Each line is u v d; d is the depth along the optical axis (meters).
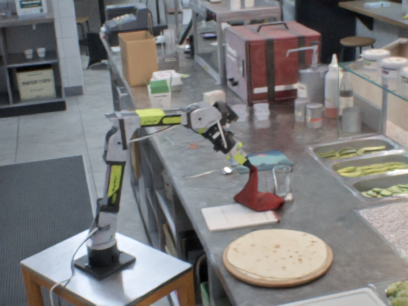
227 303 1.935
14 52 6.557
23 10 6.104
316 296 1.604
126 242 2.161
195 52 4.007
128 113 1.933
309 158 2.447
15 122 6.115
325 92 2.862
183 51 4.271
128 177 4.732
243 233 1.929
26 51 6.190
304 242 1.821
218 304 1.959
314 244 1.807
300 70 2.933
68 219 4.150
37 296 2.111
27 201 4.435
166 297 3.266
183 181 2.311
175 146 2.646
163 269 1.989
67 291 1.923
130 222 4.060
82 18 8.738
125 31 4.604
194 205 2.124
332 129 2.733
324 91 2.938
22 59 6.294
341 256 1.775
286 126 2.800
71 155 5.216
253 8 3.406
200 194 2.201
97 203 1.982
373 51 2.399
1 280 3.501
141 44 3.490
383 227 1.914
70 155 5.218
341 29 6.613
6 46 6.415
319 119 2.751
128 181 4.664
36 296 2.108
